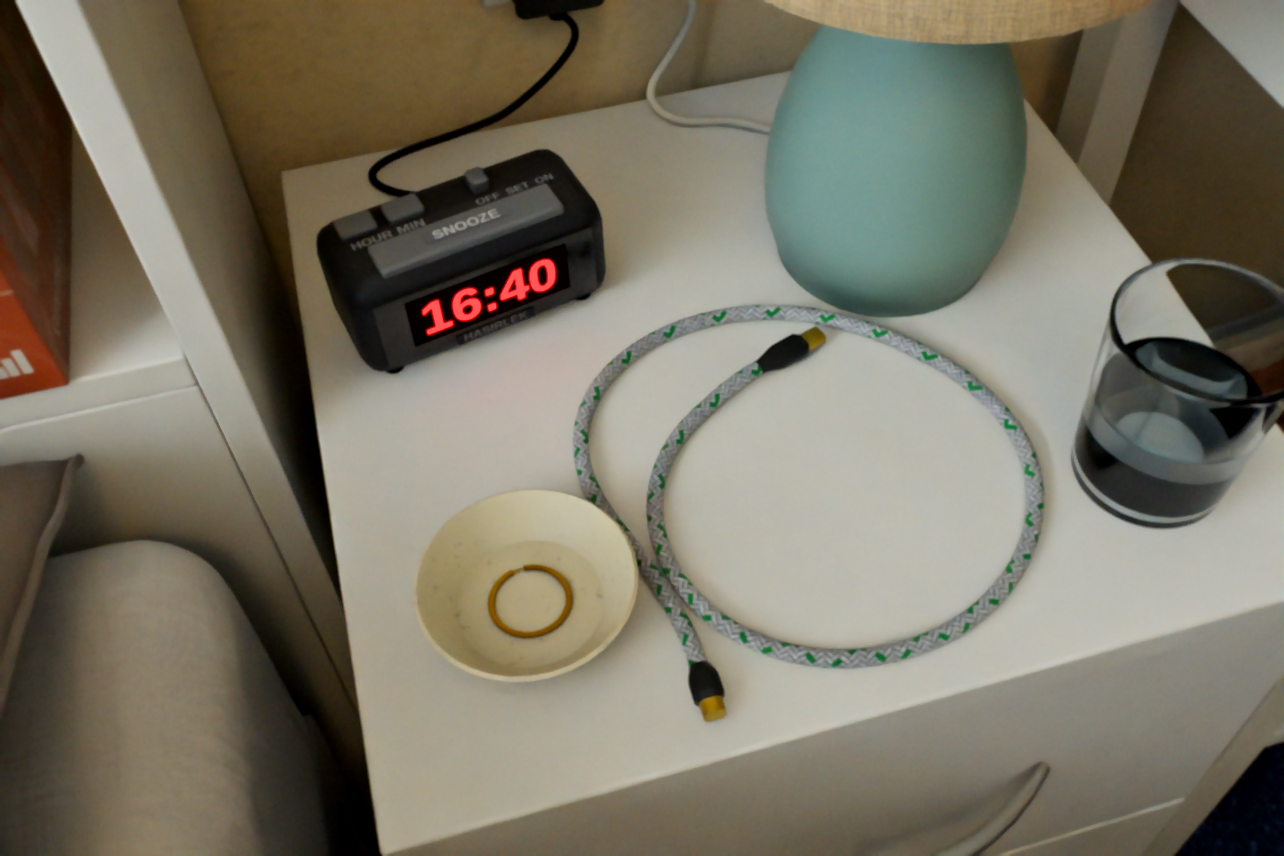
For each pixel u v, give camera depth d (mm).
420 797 466
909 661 496
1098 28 736
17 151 510
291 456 621
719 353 601
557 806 465
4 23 536
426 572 504
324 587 662
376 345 572
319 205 675
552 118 717
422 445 571
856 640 502
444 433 575
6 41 532
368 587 524
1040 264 632
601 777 469
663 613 512
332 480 560
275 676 608
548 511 526
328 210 673
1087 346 597
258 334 608
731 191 673
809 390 585
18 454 529
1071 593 513
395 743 480
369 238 569
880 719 487
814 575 522
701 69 747
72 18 394
